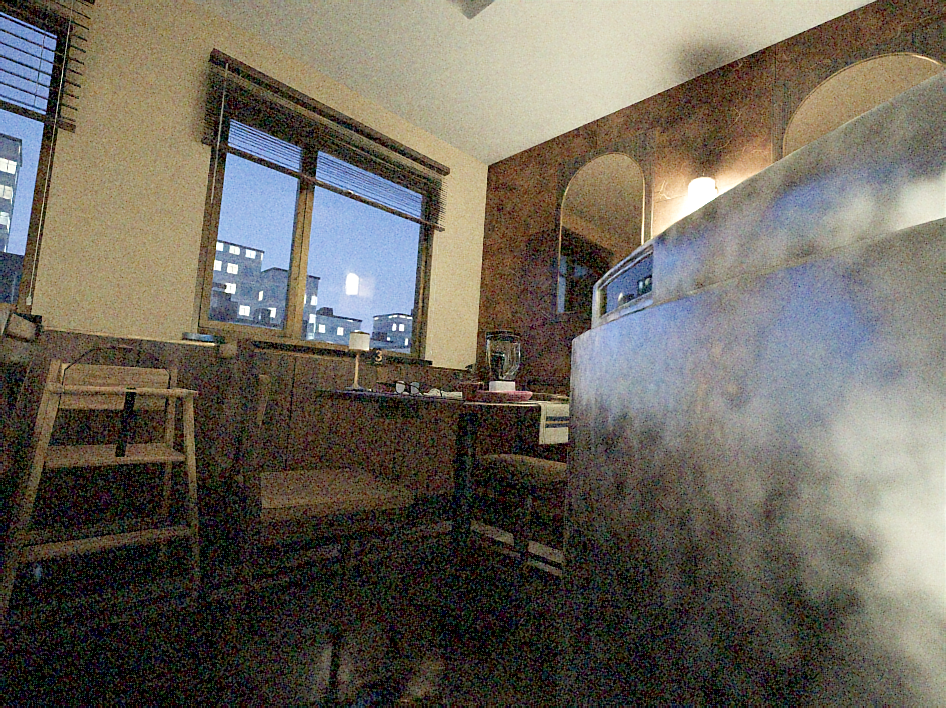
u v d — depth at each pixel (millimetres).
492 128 2864
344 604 1622
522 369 2909
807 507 265
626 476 471
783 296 292
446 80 2444
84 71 1764
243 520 1179
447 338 3039
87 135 1767
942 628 202
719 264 396
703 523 346
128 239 1851
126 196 1849
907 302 224
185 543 1959
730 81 2182
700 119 2265
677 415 389
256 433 1118
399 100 2641
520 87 2463
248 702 1105
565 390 2663
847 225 287
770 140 2033
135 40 1878
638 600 429
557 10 1956
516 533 2340
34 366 1643
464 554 1777
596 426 570
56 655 1238
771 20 1939
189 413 1590
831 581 249
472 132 2922
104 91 1806
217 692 1050
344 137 2535
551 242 2849
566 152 2839
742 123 2124
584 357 649
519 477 1781
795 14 1902
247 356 1111
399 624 1509
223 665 1059
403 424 2763
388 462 2684
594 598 536
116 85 1832
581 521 609
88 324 1760
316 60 2354
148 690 1125
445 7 1977
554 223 2848
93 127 1780
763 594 289
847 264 254
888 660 220
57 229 1702
